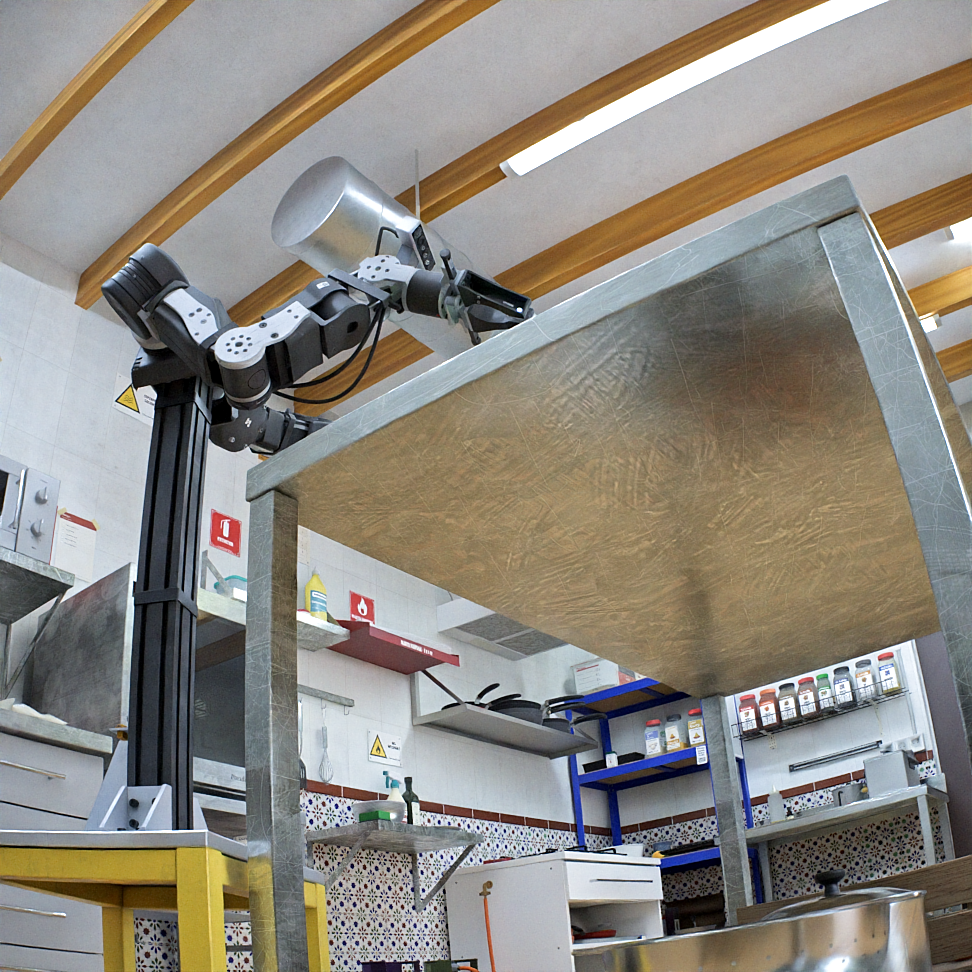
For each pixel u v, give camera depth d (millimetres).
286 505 1013
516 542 1173
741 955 668
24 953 1622
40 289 2942
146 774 1005
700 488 1087
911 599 1498
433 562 1204
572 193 3105
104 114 2493
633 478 1053
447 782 4012
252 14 2269
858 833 4223
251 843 857
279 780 877
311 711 3486
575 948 3362
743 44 2339
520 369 854
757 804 4580
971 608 546
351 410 4193
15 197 2716
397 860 3584
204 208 2955
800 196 714
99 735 1965
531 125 2746
